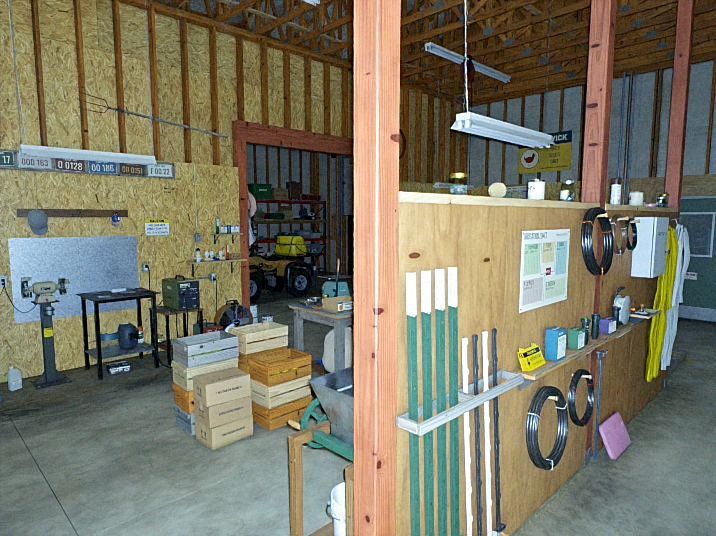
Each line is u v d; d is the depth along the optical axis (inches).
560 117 366.98
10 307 194.82
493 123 128.69
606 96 119.64
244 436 146.59
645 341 163.61
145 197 229.13
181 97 243.17
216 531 103.04
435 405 76.17
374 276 65.02
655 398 179.03
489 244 85.19
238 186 263.81
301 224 574.26
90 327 216.56
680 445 142.05
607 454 136.63
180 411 150.99
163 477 124.45
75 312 211.68
